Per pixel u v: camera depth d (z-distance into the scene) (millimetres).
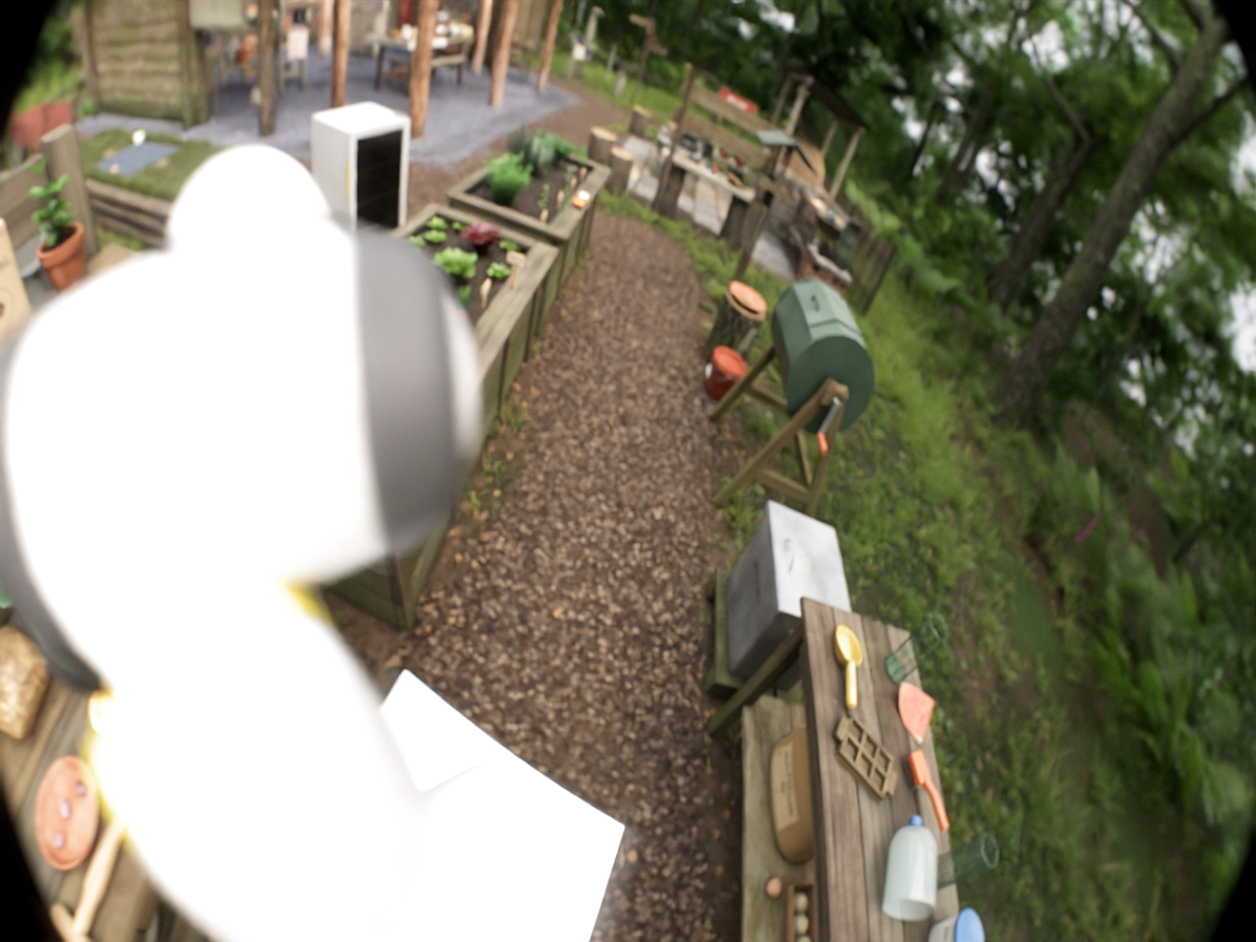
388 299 121
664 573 2063
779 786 1243
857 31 14425
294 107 4313
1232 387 3040
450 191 2365
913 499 3376
